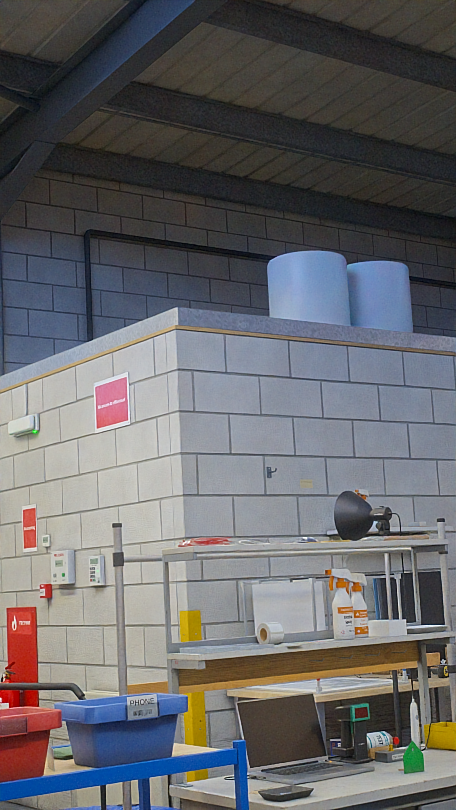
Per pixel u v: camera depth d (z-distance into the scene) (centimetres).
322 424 701.3
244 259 1111.9
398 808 337.5
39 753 283.7
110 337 711.1
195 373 654.0
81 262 1009.3
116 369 699.9
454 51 907.5
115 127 981.7
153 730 302.1
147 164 1054.5
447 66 920.2
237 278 1103.2
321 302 789.3
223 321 670.4
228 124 961.1
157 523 656.3
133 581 673.7
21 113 895.4
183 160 1060.2
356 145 1041.2
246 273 1110.2
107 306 1017.3
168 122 985.5
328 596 670.6
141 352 678.1
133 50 769.7
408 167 1075.0
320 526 688.7
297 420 690.8
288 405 688.6
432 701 718.5
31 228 986.4
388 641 390.5
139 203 1052.4
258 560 659.5
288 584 654.9
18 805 772.8
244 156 1066.9
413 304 1232.1
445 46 898.5
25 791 271.6
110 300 1019.9
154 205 1061.3
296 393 693.4
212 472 650.6
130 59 759.4
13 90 860.4
